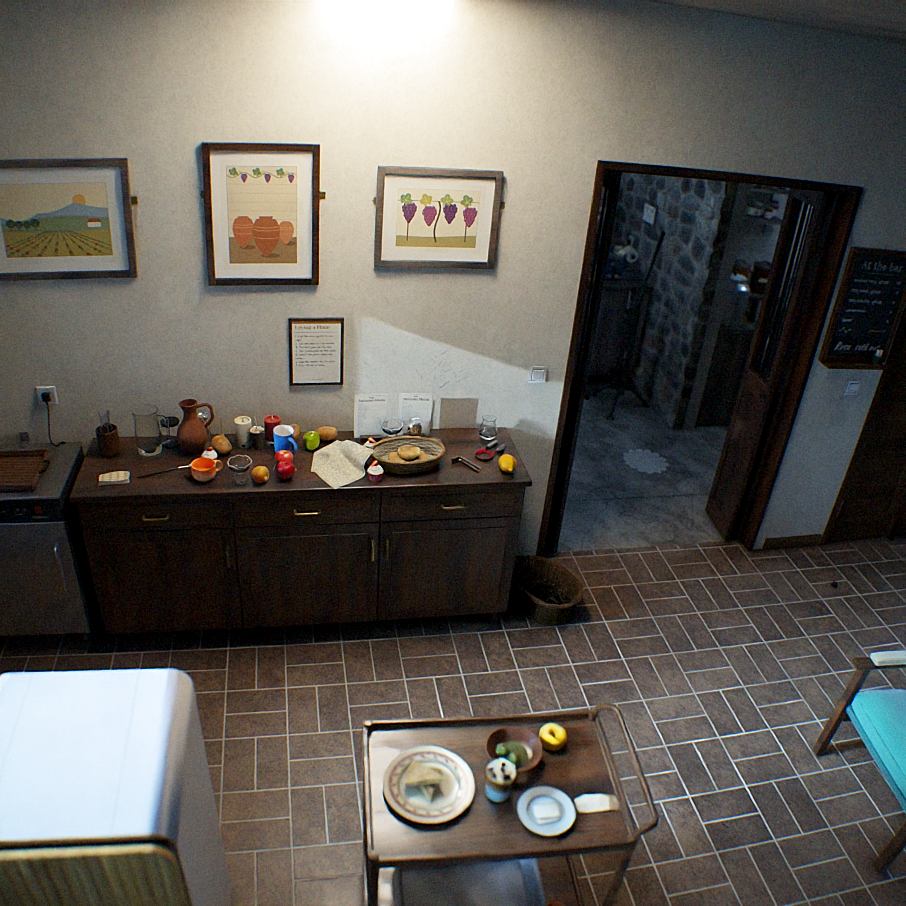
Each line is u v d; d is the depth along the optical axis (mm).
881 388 4160
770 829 2959
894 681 3719
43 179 2817
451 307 3452
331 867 2698
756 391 4274
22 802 1620
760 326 4226
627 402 6188
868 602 4253
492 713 3399
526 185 3230
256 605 3478
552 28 2914
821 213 3634
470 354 3589
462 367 3616
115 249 3016
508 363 3651
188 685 2020
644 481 5183
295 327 3342
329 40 2788
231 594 3426
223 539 3268
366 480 3299
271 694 3375
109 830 1594
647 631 3933
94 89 2703
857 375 4094
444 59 2904
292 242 3155
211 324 3273
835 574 4459
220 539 3262
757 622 4048
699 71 3103
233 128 2885
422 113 2997
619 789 2184
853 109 3306
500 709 3423
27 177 2800
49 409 3312
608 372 6356
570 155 3197
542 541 4236
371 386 3575
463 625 3869
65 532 3133
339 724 3271
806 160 3396
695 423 5857
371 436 3570
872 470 4507
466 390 3682
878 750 2890
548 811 2101
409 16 2798
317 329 3367
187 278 3150
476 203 3221
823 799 3093
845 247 3658
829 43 3129
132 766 1743
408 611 3675
